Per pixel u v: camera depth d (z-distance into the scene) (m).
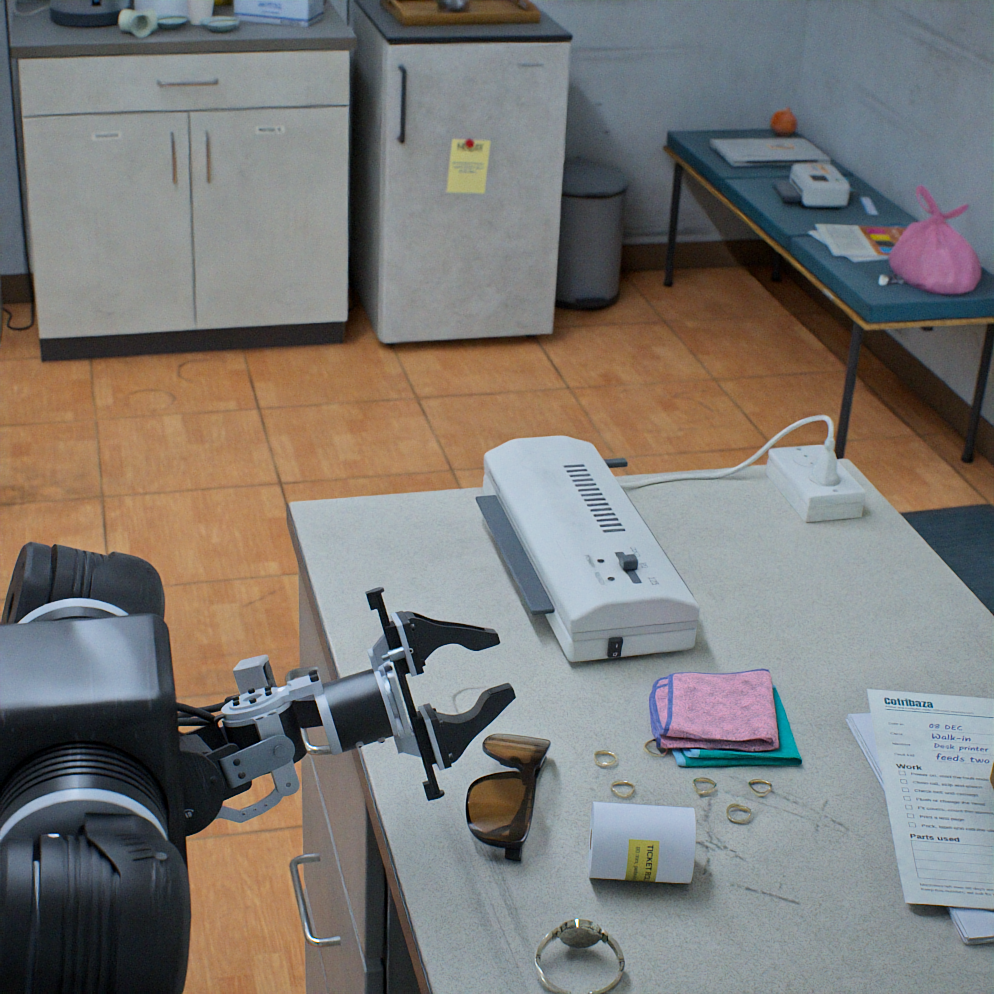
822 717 1.547
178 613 3.309
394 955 1.623
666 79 4.859
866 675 1.611
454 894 1.313
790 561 1.800
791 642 1.658
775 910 1.312
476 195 4.307
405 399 4.234
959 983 1.246
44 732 0.935
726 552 1.811
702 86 4.896
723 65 4.881
